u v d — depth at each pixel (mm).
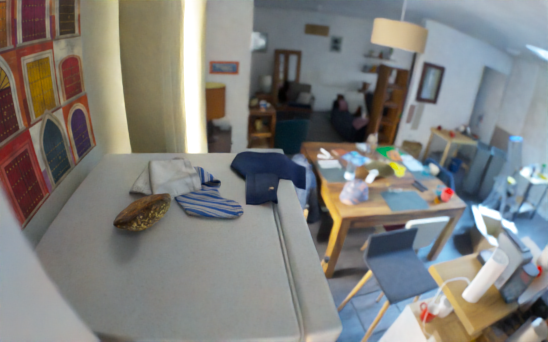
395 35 1844
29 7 311
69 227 418
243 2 2423
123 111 959
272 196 549
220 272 392
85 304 293
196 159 707
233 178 640
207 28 2505
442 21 3066
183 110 1100
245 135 3204
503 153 3353
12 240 88
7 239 84
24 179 382
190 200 537
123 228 407
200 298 345
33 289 98
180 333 292
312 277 400
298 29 5837
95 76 699
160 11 616
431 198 2181
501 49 3605
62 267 336
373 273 1455
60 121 513
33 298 96
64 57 491
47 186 465
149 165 596
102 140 788
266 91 6225
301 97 5983
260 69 6218
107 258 377
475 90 3995
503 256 789
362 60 6435
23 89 359
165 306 324
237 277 388
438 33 3404
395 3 2736
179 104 987
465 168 4682
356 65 6487
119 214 440
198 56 1486
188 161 650
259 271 403
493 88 4388
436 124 4257
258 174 629
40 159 439
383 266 1495
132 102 746
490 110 4543
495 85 4321
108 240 412
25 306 87
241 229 486
